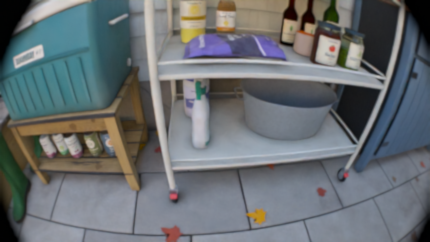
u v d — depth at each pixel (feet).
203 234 2.300
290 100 3.126
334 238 2.125
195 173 2.997
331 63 1.847
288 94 3.080
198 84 1.873
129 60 2.381
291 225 2.347
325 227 2.275
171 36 2.588
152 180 2.850
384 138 2.459
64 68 1.478
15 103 1.532
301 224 2.348
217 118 2.929
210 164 2.270
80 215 2.228
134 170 2.526
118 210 2.404
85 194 2.513
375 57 2.330
